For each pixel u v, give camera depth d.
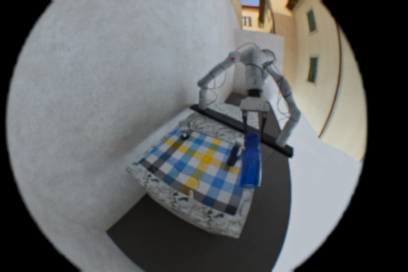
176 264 0.322
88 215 0.362
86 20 0.168
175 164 0.615
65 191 0.244
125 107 0.629
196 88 1.419
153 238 0.575
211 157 0.650
